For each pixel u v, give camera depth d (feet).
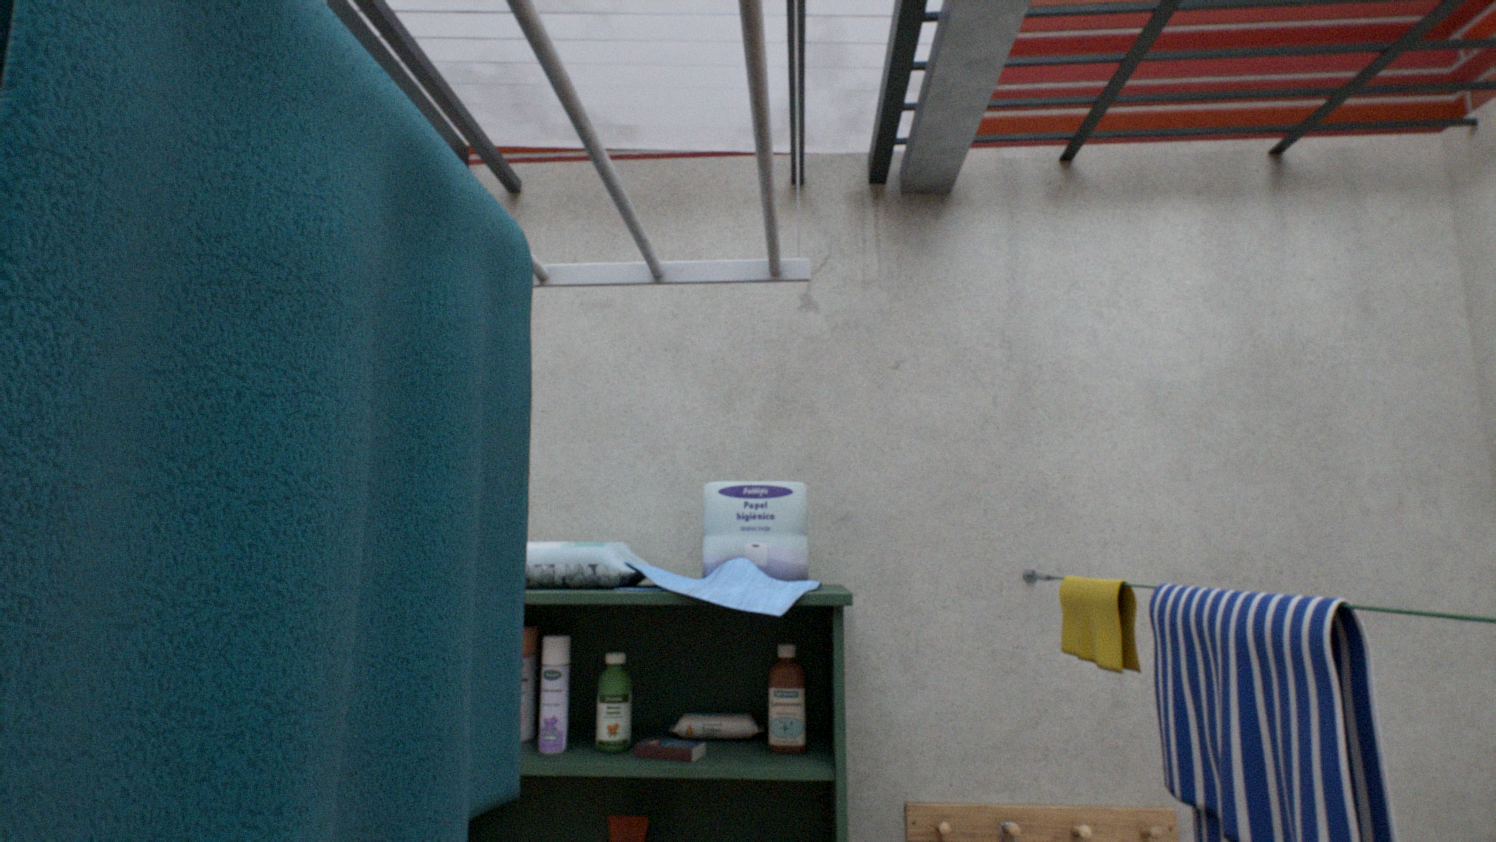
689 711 5.566
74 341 1.083
